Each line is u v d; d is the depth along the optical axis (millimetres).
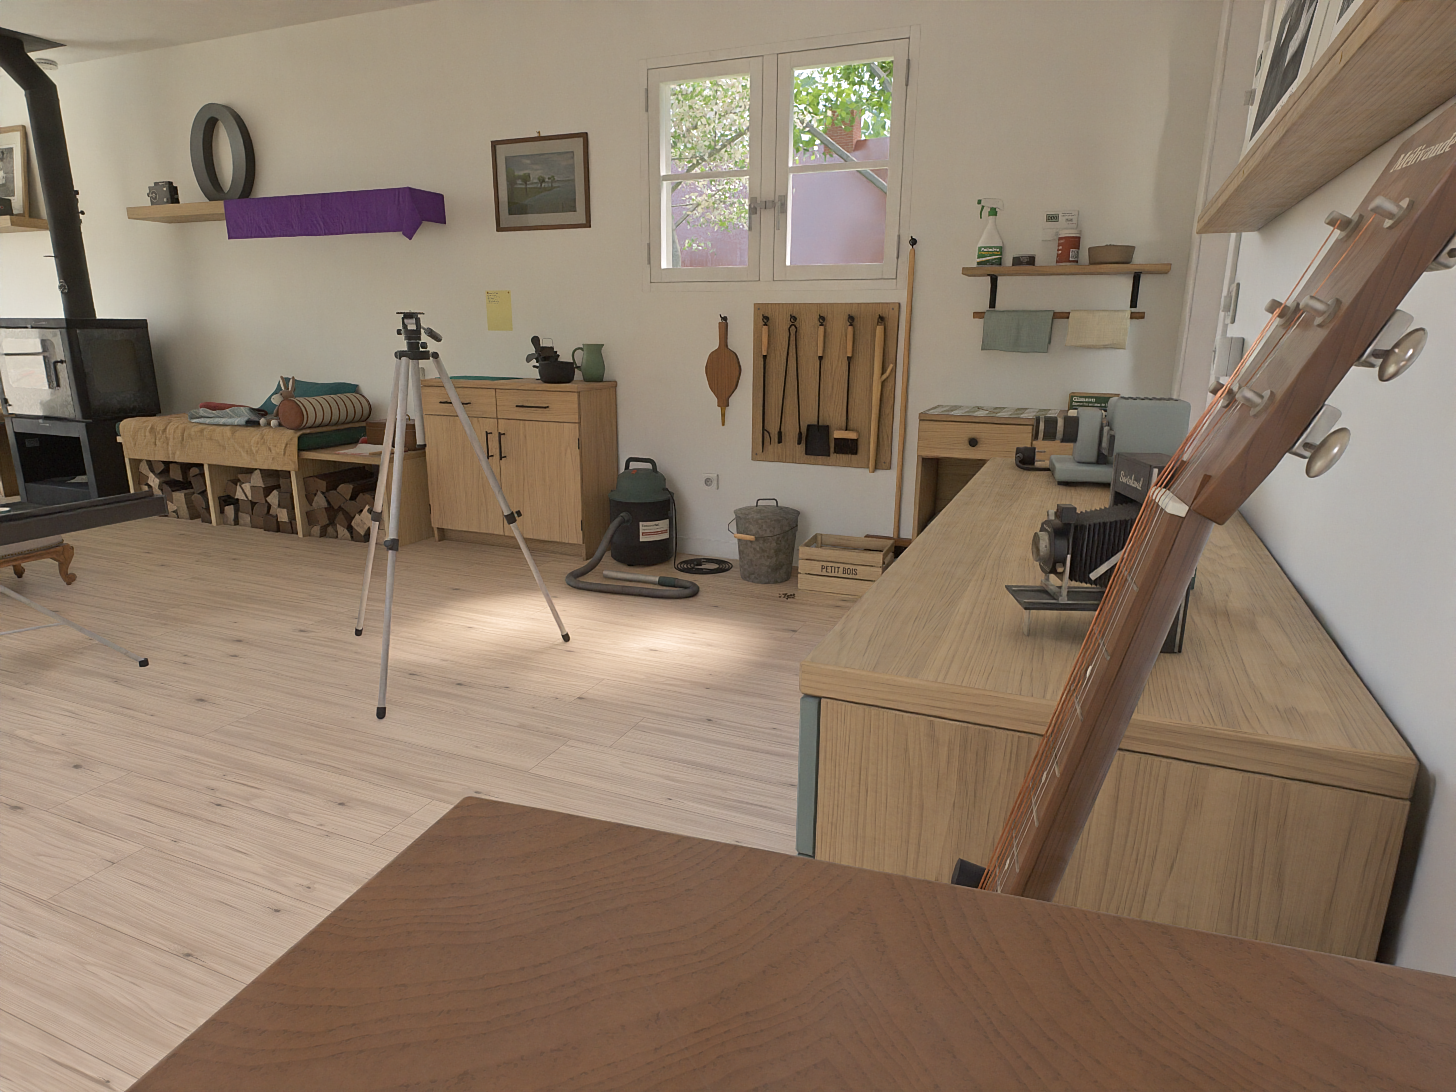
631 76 3726
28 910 1594
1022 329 3275
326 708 2443
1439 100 682
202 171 4731
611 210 3906
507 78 3958
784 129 3525
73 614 3216
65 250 4913
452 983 170
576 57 3804
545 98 3907
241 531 4525
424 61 4107
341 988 169
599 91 3799
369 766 2123
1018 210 3257
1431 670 596
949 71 3241
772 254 3663
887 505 3717
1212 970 175
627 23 3680
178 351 5224
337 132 4397
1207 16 2899
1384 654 690
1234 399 367
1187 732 607
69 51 4797
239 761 2143
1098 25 3025
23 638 2968
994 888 467
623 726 2346
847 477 3759
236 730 2306
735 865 208
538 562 3972
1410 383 702
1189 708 630
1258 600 884
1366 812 574
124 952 1489
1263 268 1472
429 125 4176
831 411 3699
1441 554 602
